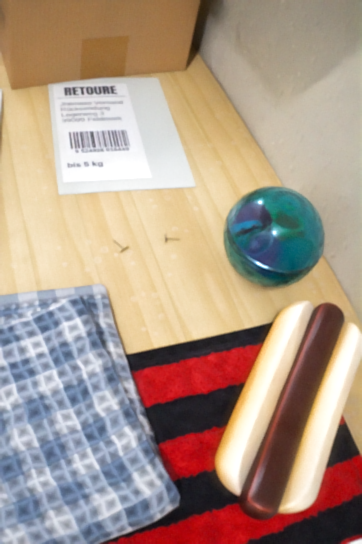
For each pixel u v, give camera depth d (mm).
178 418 321
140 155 457
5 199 406
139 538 274
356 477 313
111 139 463
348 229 393
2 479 261
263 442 281
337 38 353
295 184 453
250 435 274
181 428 317
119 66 515
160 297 376
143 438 287
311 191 432
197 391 333
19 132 454
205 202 438
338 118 377
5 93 485
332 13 350
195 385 335
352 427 339
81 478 268
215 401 331
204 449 311
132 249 397
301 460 276
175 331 362
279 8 413
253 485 256
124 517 258
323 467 274
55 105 481
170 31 501
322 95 389
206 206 435
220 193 447
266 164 480
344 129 373
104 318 346
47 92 494
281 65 433
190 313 373
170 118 496
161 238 408
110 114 484
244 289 392
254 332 366
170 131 484
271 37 437
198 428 319
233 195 448
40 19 435
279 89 445
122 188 431
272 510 248
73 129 464
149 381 332
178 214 425
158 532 278
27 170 428
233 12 489
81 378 304
